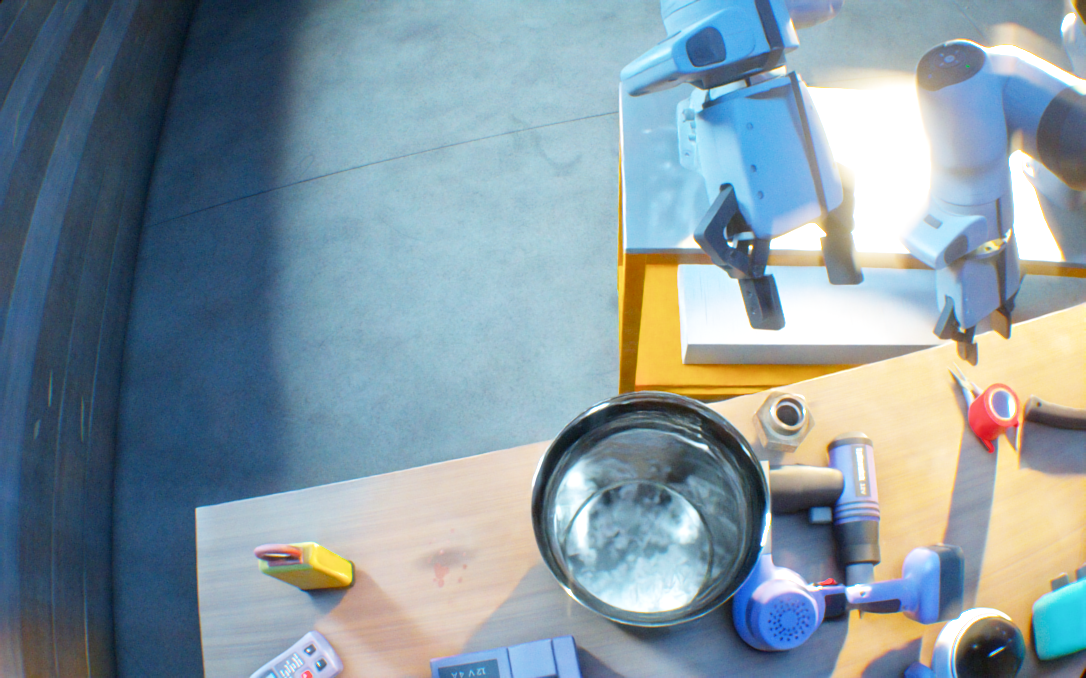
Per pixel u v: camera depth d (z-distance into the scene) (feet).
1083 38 2.530
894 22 7.970
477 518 2.584
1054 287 5.945
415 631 2.402
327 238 6.967
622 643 2.323
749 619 2.100
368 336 6.373
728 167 1.456
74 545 4.987
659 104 3.972
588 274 6.470
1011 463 2.445
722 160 1.464
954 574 2.030
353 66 8.256
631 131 3.885
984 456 2.477
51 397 5.148
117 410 6.228
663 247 3.493
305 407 6.090
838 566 2.304
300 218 7.135
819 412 2.649
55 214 5.568
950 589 2.022
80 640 4.642
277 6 9.208
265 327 6.532
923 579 2.057
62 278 5.601
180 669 5.034
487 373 6.088
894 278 4.975
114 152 6.854
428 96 7.825
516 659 2.143
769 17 1.334
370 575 2.512
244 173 7.564
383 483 2.680
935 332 2.188
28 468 4.608
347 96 7.986
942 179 1.821
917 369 2.688
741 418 2.672
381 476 2.694
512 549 2.518
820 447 2.583
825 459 2.558
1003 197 1.747
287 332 6.480
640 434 2.141
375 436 5.902
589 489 2.462
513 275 6.538
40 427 4.899
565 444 1.977
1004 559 2.271
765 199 1.446
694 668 2.255
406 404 6.018
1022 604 2.171
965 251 1.859
